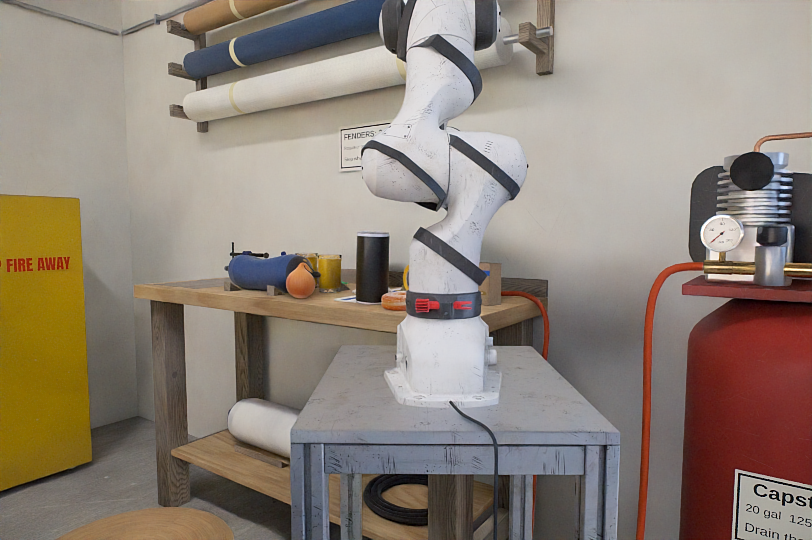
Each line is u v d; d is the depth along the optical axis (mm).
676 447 1382
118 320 2796
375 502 1491
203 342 2522
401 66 1599
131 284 2843
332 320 1352
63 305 2143
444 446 642
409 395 747
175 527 934
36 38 2435
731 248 848
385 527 1411
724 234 858
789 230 912
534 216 1558
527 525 1100
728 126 1270
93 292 2689
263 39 1930
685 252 1340
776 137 992
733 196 972
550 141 1516
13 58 2368
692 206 1130
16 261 2005
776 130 1218
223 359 2443
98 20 2646
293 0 1906
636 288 1412
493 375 847
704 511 956
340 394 780
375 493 1545
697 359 976
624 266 1425
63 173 2552
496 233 1630
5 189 2367
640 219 1395
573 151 1481
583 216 1478
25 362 2045
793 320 860
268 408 1882
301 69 1834
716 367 923
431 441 639
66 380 2165
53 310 2115
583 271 1488
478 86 856
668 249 1362
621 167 1413
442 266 805
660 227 1369
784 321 867
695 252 1133
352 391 795
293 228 2128
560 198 1511
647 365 956
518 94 1561
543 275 1554
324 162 2010
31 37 2419
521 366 941
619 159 1414
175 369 1910
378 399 757
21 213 2011
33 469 2084
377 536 1381
